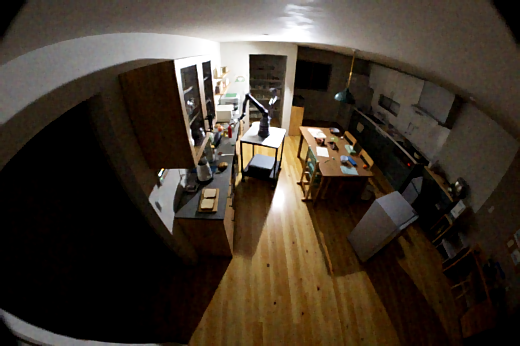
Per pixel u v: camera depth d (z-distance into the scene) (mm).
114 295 1321
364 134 3867
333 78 4358
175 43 1103
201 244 1723
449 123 1626
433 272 1472
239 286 1680
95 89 460
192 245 1750
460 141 1515
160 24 592
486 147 964
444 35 186
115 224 1814
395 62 1522
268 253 2010
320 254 1983
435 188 1894
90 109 530
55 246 784
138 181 864
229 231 1764
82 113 1994
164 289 1548
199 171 1595
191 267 1810
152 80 636
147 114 750
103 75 483
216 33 1357
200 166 1696
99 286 1260
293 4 448
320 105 4981
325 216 2446
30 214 541
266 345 1177
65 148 999
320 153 2488
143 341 1008
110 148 691
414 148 2608
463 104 1296
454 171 1699
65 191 1012
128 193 927
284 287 1678
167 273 1707
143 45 709
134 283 1519
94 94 456
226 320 1373
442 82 1090
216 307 1475
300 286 1679
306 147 3942
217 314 1416
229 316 1410
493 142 807
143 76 614
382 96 3661
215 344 1156
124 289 1423
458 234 1401
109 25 321
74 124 1084
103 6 169
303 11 528
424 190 1893
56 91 259
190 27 860
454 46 198
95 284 1205
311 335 1235
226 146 2228
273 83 4404
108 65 494
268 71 4288
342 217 2423
